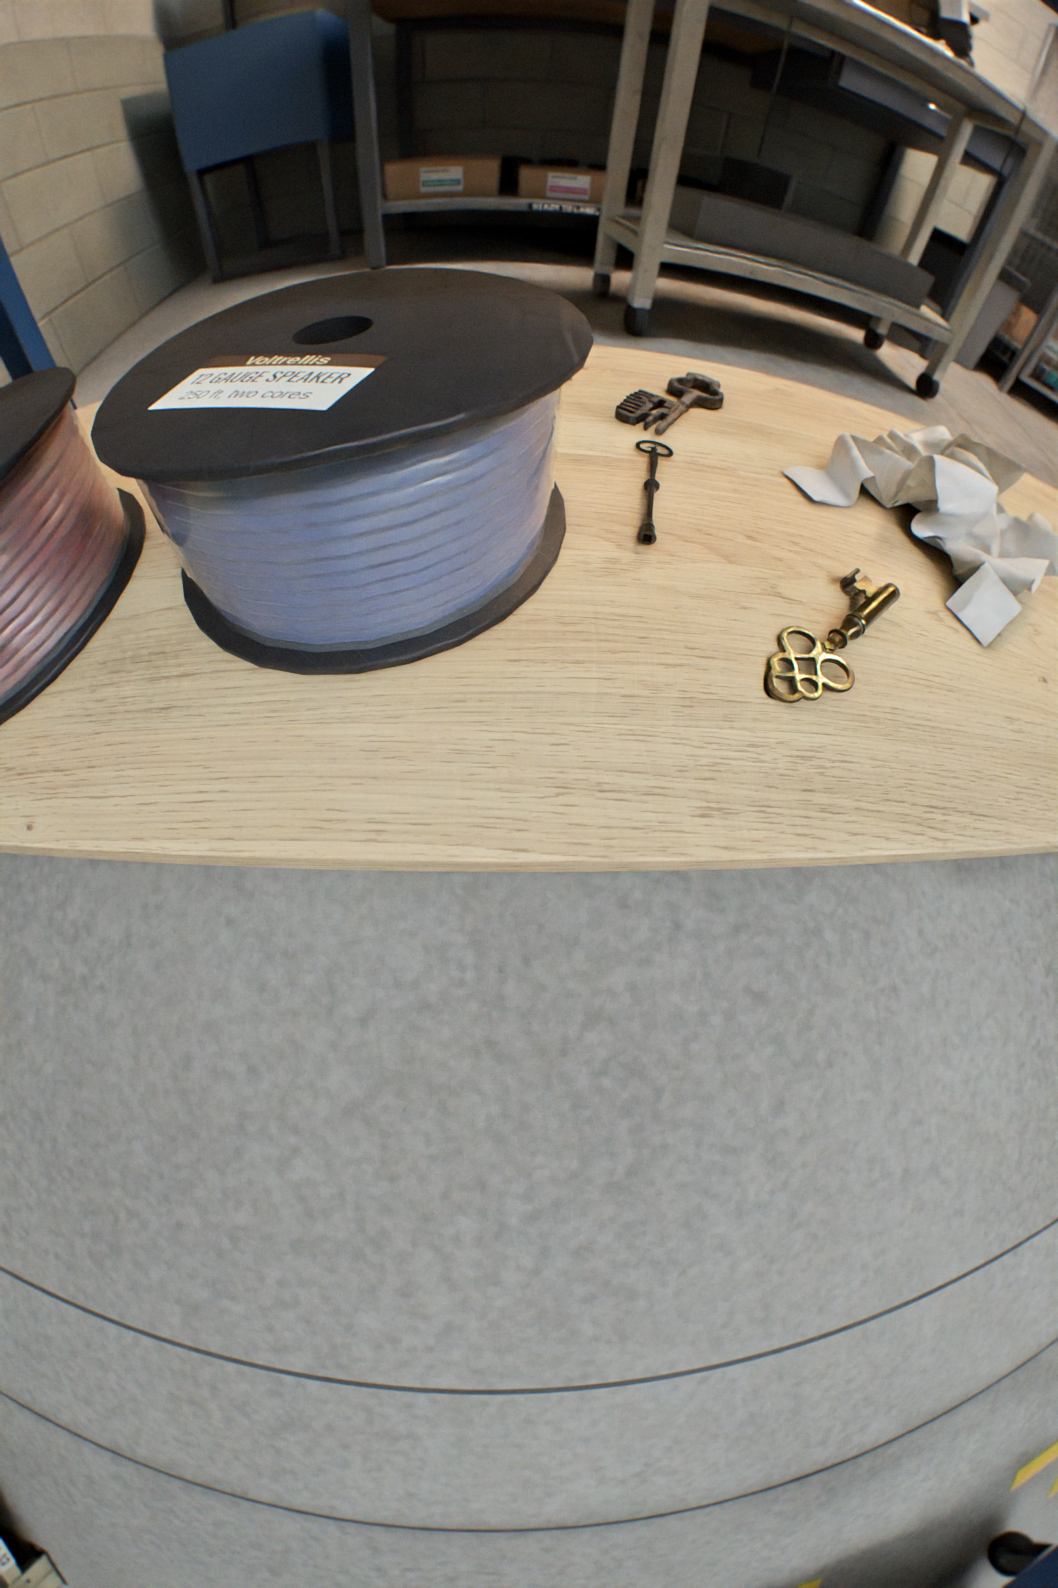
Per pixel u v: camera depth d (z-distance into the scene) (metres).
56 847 0.226
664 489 0.339
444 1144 0.351
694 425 0.380
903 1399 0.238
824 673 0.286
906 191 0.837
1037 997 0.398
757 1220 0.331
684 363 0.433
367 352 0.180
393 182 0.804
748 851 0.243
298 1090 0.358
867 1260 0.310
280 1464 0.213
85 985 0.370
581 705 0.267
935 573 0.336
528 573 0.290
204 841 0.232
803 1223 0.328
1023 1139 0.342
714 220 0.612
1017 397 1.180
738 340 0.882
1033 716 0.292
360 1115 0.355
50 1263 0.263
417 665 0.272
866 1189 0.337
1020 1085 0.364
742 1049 0.384
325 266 1.045
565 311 0.206
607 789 0.251
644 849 0.242
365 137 0.622
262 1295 0.289
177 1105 0.343
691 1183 0.344
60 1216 0.286
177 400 0.168
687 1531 0.189
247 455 0.149
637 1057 0.381
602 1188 0.343
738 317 0.959
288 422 0.157
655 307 0.925
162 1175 0.319
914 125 0.389
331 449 0.150
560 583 0.297
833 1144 0.354
